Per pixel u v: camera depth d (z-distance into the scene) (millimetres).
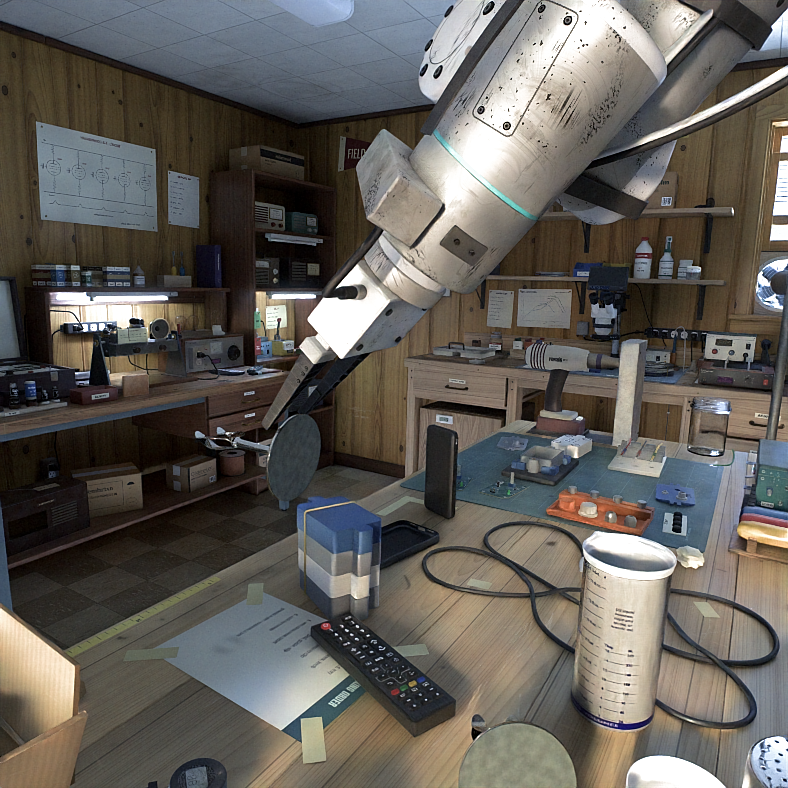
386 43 2594
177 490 2986
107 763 451
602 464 1261
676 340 2768
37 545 2325
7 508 2206
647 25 434
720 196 2794
